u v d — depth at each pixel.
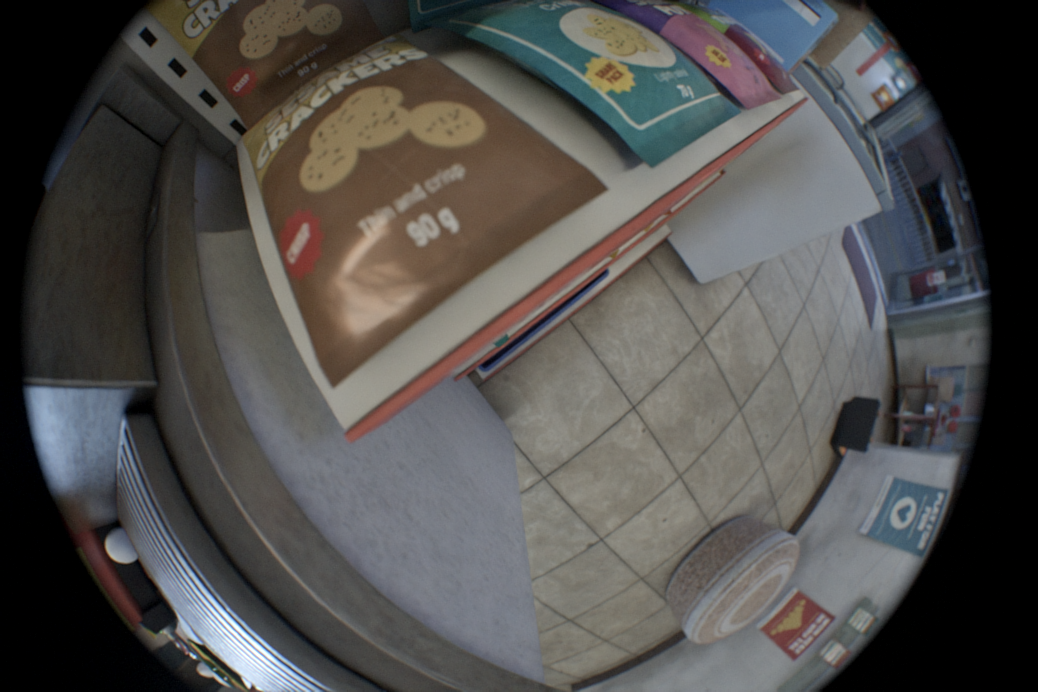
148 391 0.054
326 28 0.094
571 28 0.100
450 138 0.093
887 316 0.974
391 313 0.102
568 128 0.138
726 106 0.120
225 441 0.069
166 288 0.066
